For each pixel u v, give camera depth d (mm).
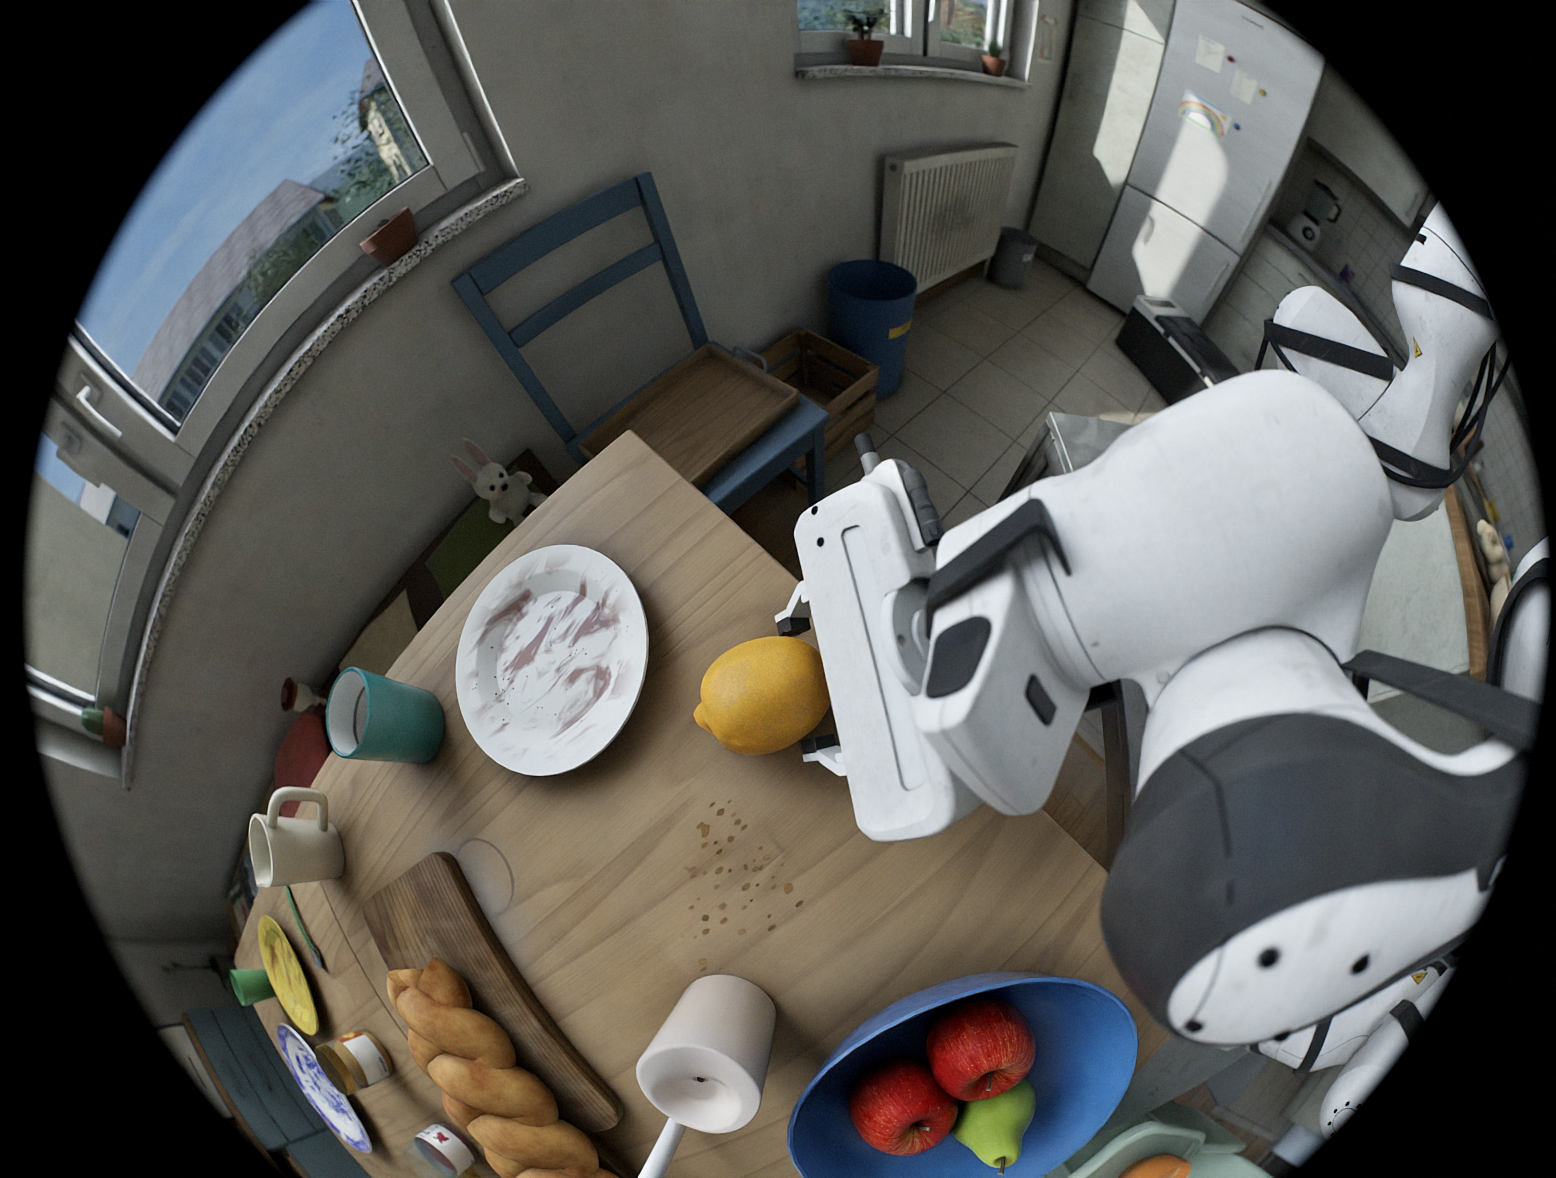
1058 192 1276
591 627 348
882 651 221
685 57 374
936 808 177
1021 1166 107
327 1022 182
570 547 356
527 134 359
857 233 1037
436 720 320
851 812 289
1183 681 111
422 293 449
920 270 1224
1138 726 380
